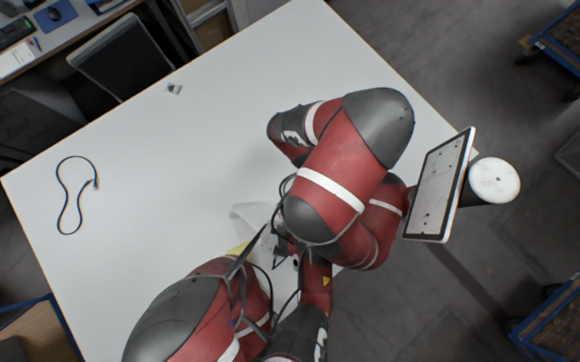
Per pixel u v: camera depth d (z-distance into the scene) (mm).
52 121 1660
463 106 2010
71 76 2117
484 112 1995
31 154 1753
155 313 211
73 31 1326
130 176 1026
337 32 1203
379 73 1142
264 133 1070
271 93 1120
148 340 187
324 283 543
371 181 264
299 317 428
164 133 1075
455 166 450
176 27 1993
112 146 1061
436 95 2038
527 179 1850
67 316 894
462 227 1765
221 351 206
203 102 1112
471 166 387
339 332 1602
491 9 2259
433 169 531
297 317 430
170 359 183
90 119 2010
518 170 1869
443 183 467
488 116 1985
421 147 1047
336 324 1614
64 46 1322
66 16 1347
